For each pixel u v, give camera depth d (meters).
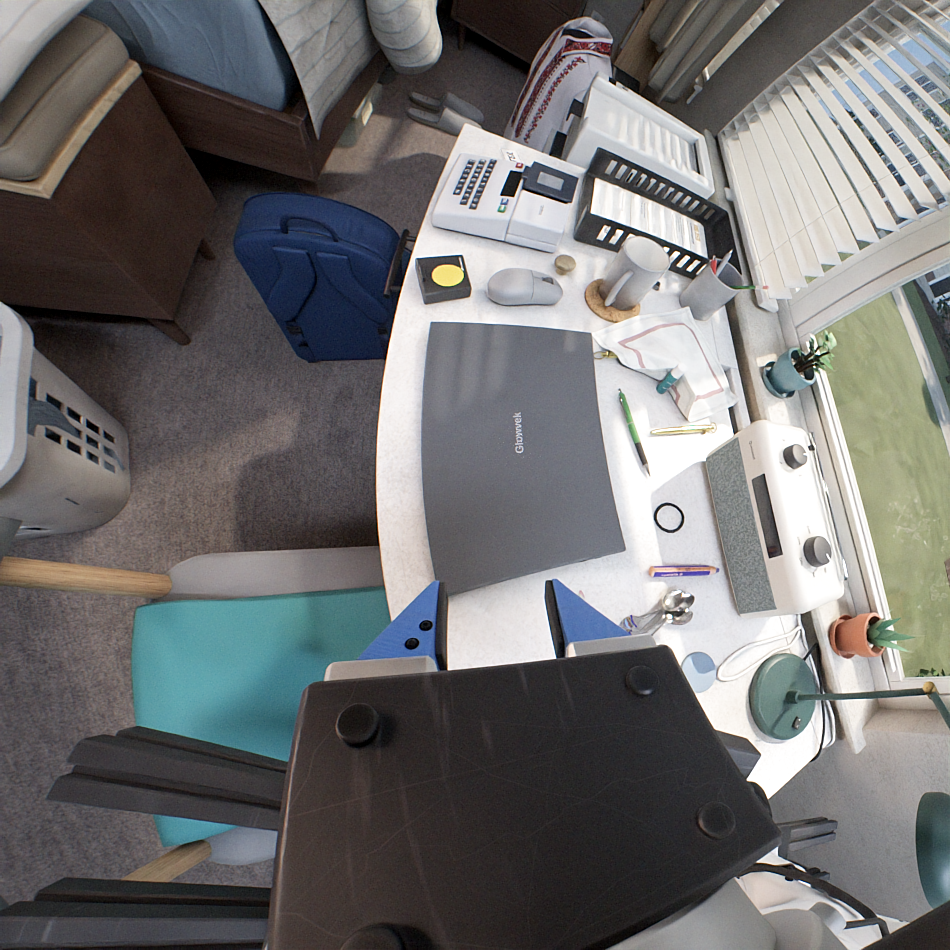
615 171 0.322
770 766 0.508
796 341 0.654
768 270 0.574
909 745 0.603
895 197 0.402
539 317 0.291
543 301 0.280
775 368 0.573
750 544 0.462
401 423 0.167
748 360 0.590
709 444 0.525
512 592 0.270
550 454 0.303
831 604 0.650
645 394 0.433
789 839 0.444
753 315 0.598
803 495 0.469
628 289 0.355
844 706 0.630
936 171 0.354
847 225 0.485
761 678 0.514
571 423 0.325
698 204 0.486
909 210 0.410
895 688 0.698
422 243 0.134
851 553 0.688
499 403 0.250
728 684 0.481
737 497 0.463
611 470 0.384
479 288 0.213
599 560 0.359
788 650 0.595
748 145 0.514
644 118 0.335
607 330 0.377
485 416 0.237
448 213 0.135
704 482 0.508
